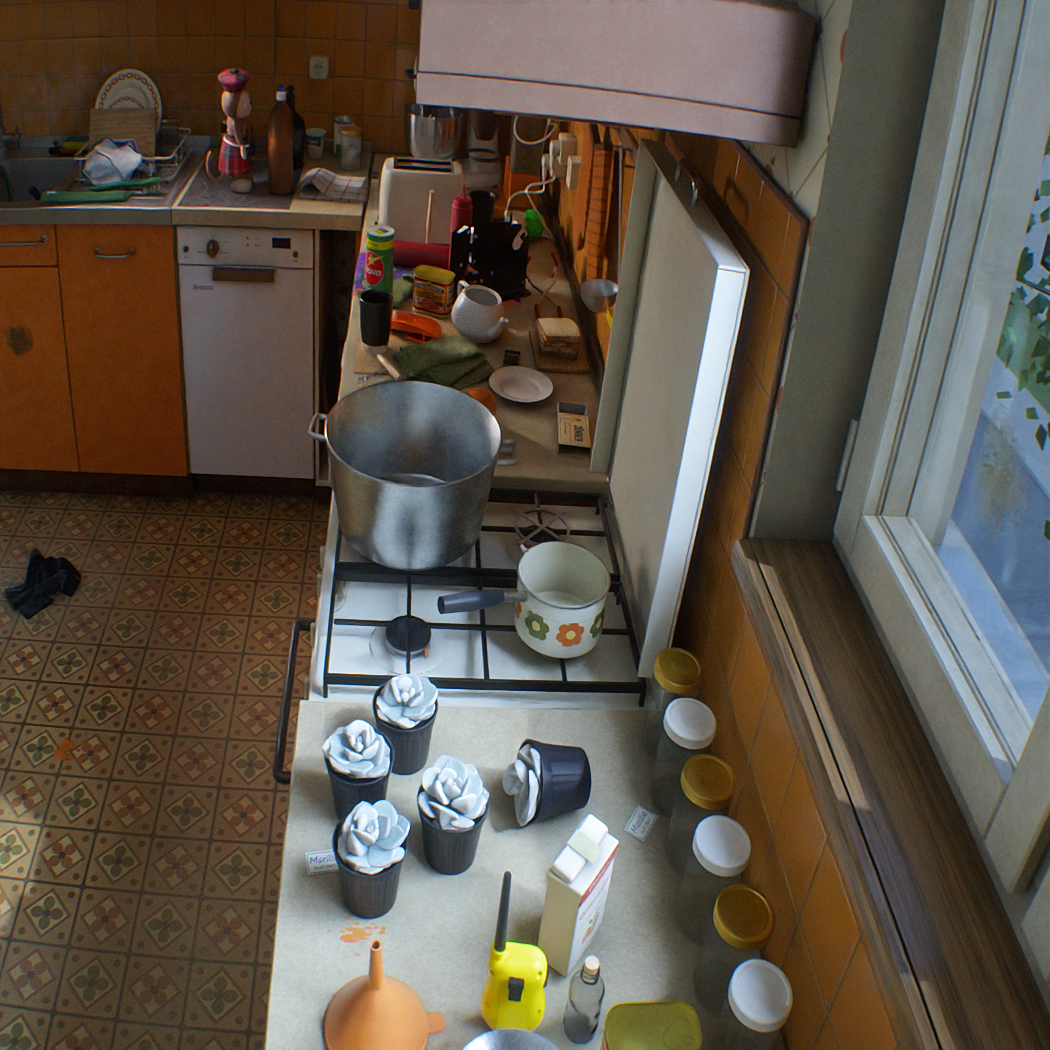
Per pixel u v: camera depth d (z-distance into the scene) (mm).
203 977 1995
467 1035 1014
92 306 2915
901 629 1022
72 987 1914
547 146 3218
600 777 1321
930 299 1013
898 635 1028
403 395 1759
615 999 1066
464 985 1061
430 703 1257
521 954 965
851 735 992
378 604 1596
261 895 2179
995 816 822
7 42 3028
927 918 819
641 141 1561
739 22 1026
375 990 960
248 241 2888
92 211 2755
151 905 2109
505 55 1025
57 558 2866
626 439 1720
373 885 1075
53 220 2751
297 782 1254
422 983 1057
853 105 1006
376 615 1575
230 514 3274
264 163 3165
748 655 1235
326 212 2849
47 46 3056
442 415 1769
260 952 2065
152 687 2627
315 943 1077
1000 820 813
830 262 1088
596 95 1053
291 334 3044
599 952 1112
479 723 1374
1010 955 790
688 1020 959
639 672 1427
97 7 3023
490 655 1534
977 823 851
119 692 2594
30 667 2611
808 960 999
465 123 3353
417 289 2342
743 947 1003
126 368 3021
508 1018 987
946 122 929
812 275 1094
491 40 1016
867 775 950
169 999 1940
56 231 2803
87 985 1926
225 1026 1917
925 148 975
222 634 2826
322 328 3195
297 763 1278
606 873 1068
